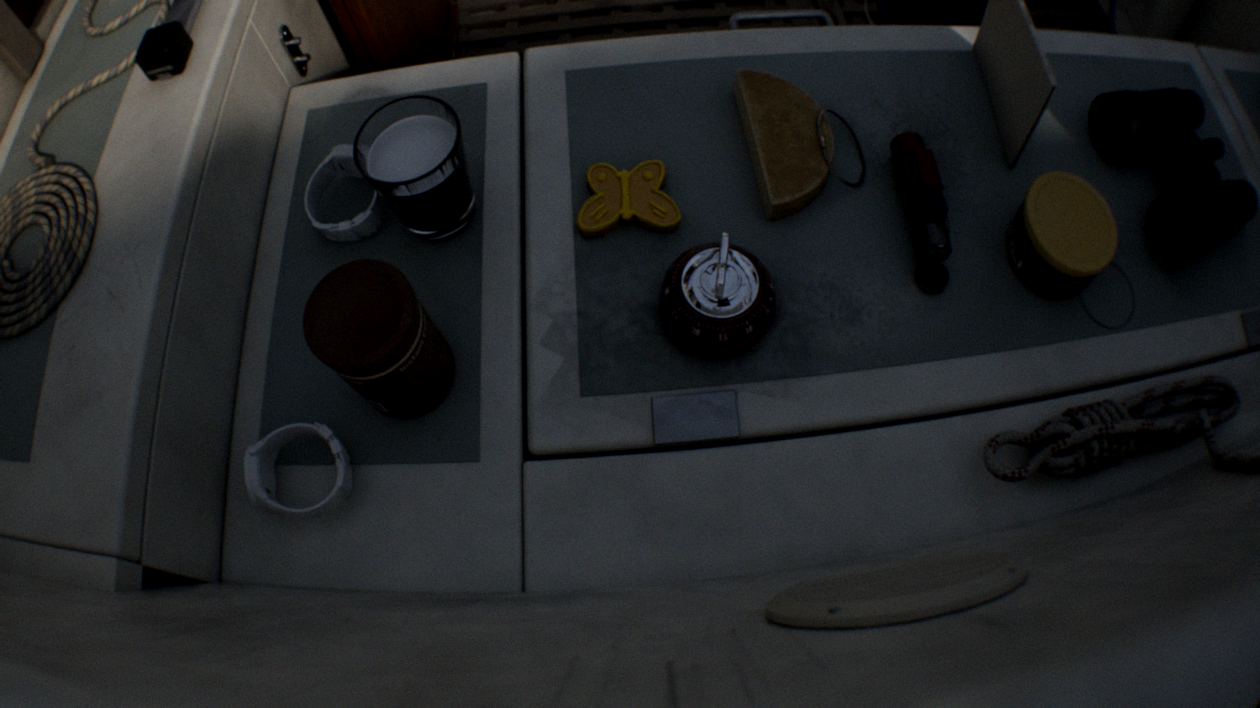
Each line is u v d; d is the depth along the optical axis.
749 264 0.525
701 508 0.498
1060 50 0.624
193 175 0.557
